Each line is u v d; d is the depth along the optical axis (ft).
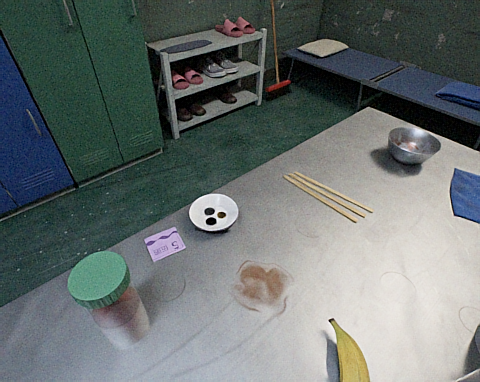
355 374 1.296
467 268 1.833
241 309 1.632
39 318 1.588
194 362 1.436
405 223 2.100
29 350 1.471
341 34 9.559
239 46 8.073
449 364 1.438
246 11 7.803
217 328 1.555
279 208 2.199
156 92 7.370
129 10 4.646
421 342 1.511
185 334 1.532
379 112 3.298
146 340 1.509
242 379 1.385
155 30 6.531
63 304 1.646
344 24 9.342
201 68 7.411
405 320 1.593
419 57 8.148
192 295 1.690
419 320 1.594
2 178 4.765
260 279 1.765
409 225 2.086
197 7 6.872
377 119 3.183
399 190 2.354
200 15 7.027
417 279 1.775
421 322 1.586
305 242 1.971
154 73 7.063
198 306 1.642
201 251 1.912
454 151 2.755
